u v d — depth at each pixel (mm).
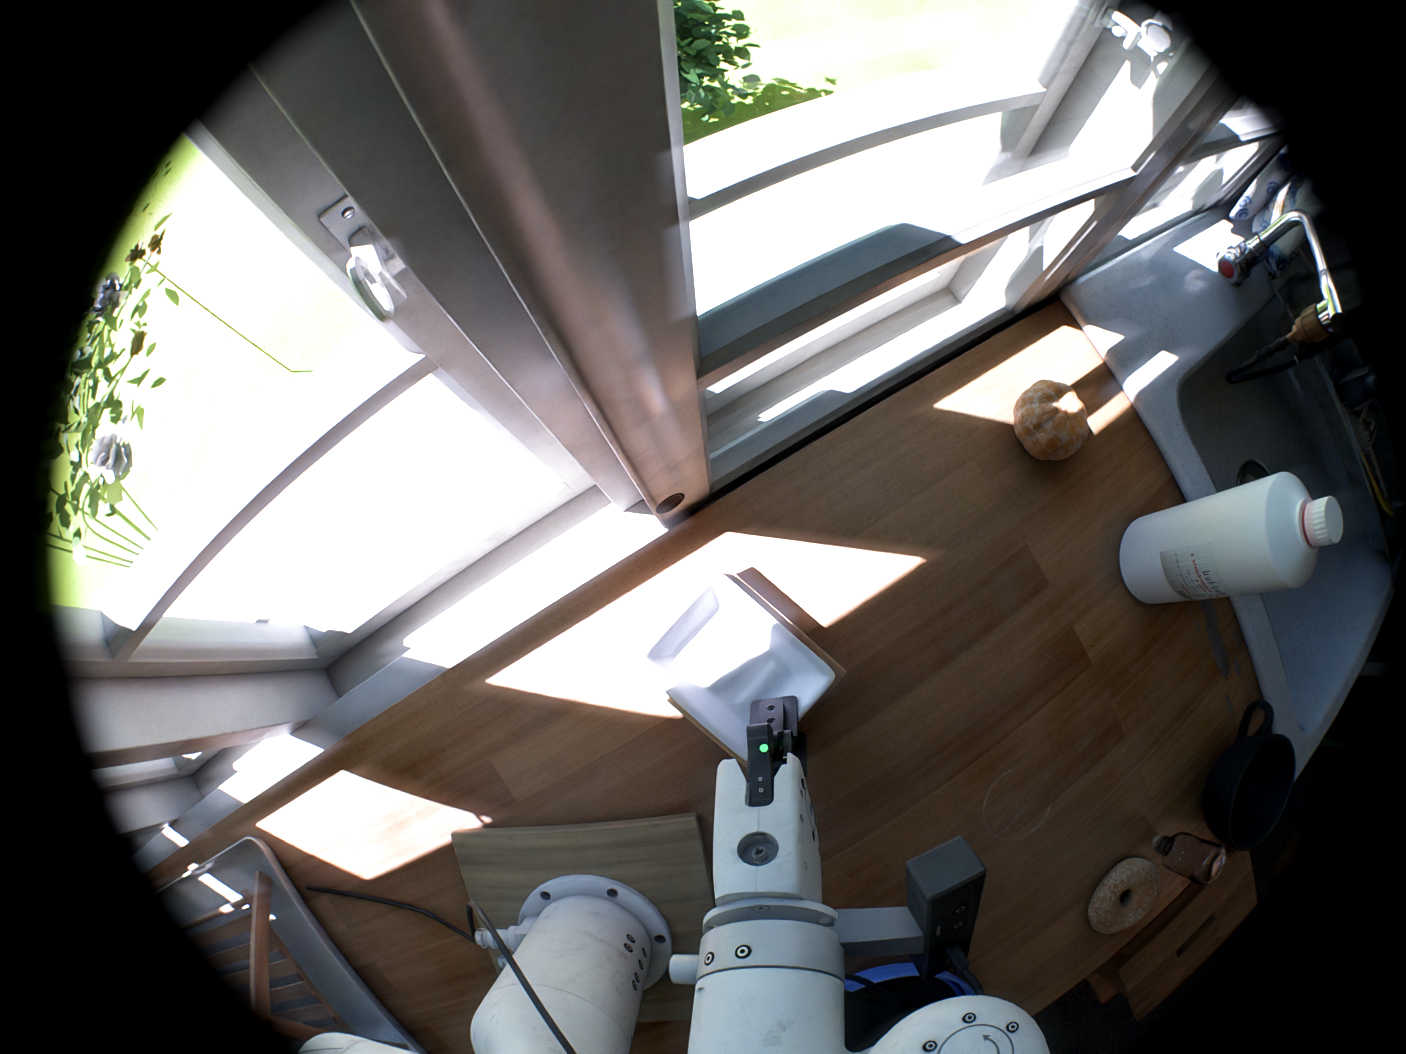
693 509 508
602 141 102
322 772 448
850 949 264
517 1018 232
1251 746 388
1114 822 447
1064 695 464
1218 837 389
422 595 568
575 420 300
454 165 86
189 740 305
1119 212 352
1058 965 425
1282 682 448
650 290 169
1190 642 470
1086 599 475
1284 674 449
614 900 415
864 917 269
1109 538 483
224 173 104
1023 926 434
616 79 87
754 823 302
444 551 528
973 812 451
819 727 461
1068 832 447
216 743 354
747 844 300
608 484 428
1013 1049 144
